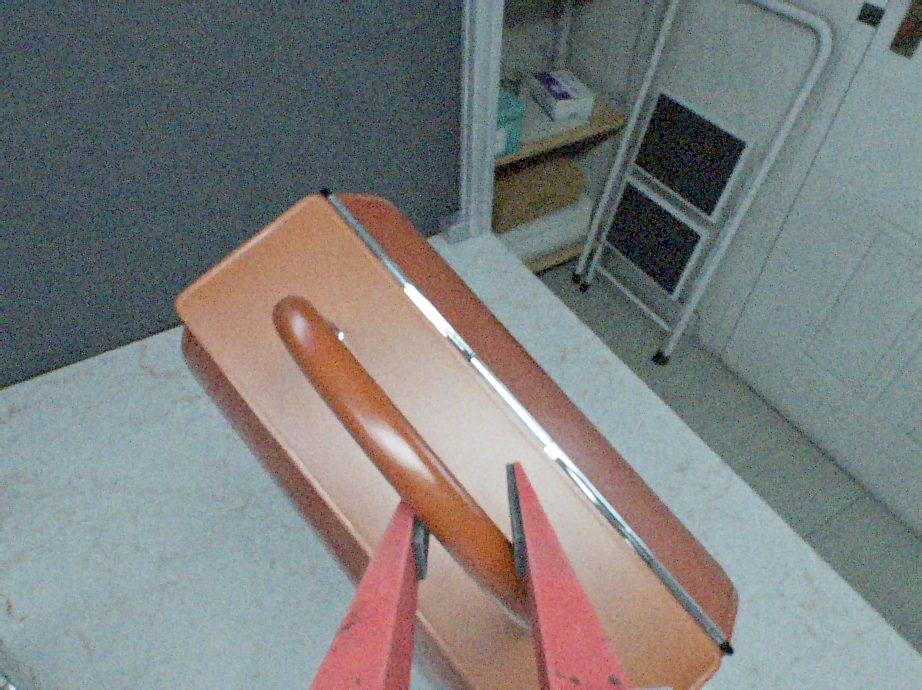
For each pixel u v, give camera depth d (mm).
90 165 728
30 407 827
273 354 248
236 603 664
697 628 225
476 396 243
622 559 229
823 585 686
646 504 268
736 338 1754
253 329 250
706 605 245
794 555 708
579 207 1904
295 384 245
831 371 1527
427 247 306
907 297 1297
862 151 1267
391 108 880
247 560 695
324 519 268
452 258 1039
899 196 1238
